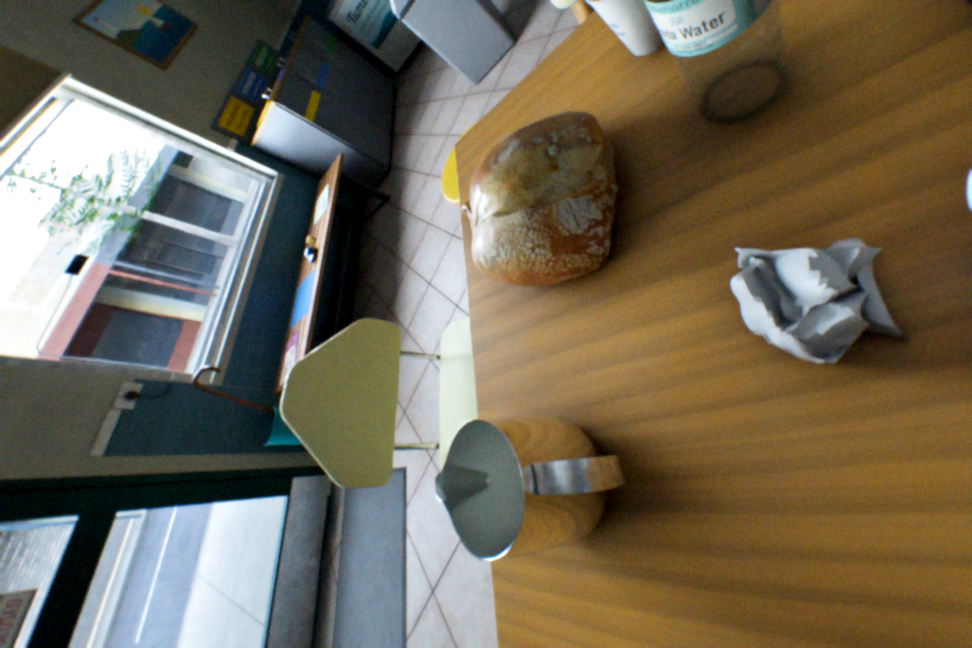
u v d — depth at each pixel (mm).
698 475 222
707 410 230
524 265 320
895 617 152
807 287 188
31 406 1312
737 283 219
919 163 193
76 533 1258
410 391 1684
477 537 226
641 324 280
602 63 410
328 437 685
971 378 158
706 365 238
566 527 217
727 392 225
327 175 2618
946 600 144
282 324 2136
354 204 3002
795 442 195
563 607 254
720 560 201
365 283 2512
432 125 2539
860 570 164
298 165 2707
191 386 1691
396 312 2037
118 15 2220
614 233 325
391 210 2592
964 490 150
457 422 782
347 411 726
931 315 173
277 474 1782
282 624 1543
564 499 215
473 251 372
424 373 1647
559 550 270
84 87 1930
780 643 174
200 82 2461
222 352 1847
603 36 424
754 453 206
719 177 272
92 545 1272
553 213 291
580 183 299
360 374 775
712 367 235
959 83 191
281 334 2106
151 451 1494
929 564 151
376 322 851
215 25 2783
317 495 1868
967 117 185
